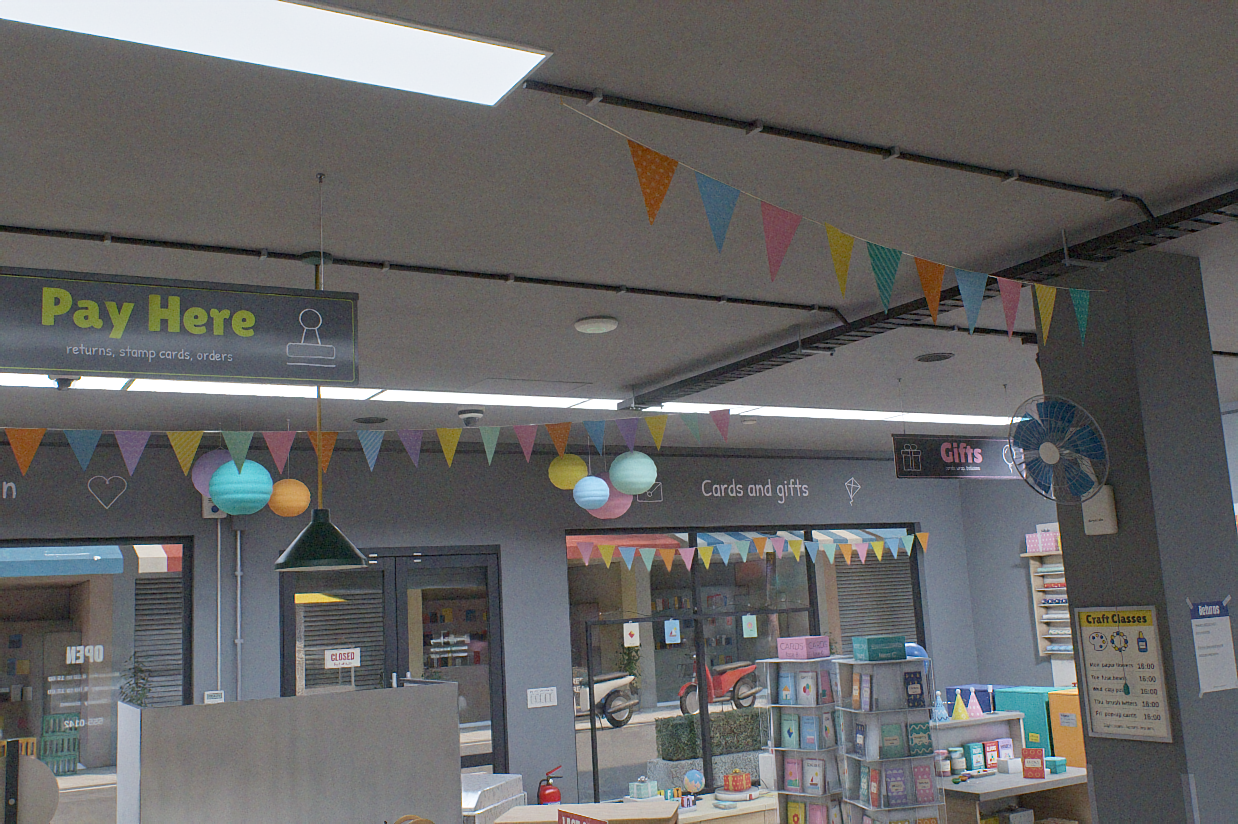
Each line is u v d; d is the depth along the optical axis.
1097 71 2.734
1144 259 4.232
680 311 4.780
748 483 9.218
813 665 6.291
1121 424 4.145
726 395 6.817
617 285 4.338
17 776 4.721
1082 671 4.234
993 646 9.962
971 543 10.210
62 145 2.824
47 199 3.168
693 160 3.147
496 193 3.312
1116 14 2.462
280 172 3.070
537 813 5.602
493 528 8.075
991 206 3.670
